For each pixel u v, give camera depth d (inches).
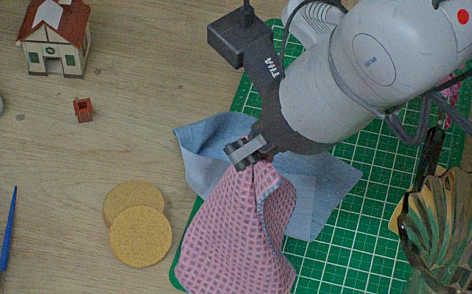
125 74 49.60
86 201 44.59
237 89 48.84
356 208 44.28
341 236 43.32
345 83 25.25
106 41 51.08
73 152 46.39
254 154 33.34
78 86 49.07
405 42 21.72
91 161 46.05
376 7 22.15
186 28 51.72
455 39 22.26
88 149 46.51
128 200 43.76
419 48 21.73
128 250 42.36
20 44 50.92
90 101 47.20
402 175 45.48
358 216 44.00
